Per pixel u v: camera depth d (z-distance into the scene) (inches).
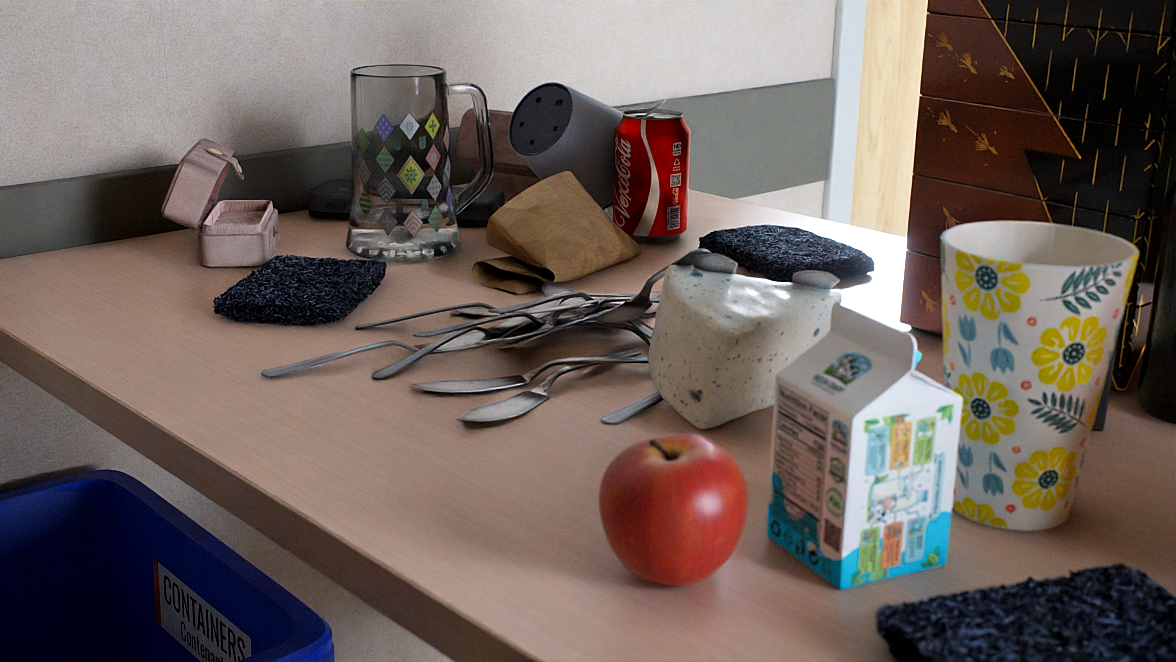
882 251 46.71
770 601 23.77
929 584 24.44
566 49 59.66
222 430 30.82
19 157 44.74
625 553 23.59
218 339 36.89
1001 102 34.68
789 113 70.17
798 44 70.30
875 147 114.80
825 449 23.98
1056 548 25.85
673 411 32.27
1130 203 32.46
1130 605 22.56
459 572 24.62
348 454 29.61
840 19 71.54
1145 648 21.44
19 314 38.75
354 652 59.44
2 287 41.26
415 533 26.07
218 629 42.63
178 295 40.72
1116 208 32.76
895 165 113.80
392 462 29.23
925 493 24.37
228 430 30.82
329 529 26.19
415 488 28.00
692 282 31.76
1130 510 27.48
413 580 24.32
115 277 42.45
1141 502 27.85
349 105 52.80
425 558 25.11
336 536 25.93
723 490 23.23
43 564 47.04
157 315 38.83
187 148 48.65
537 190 42.75
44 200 45.02
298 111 51.34
